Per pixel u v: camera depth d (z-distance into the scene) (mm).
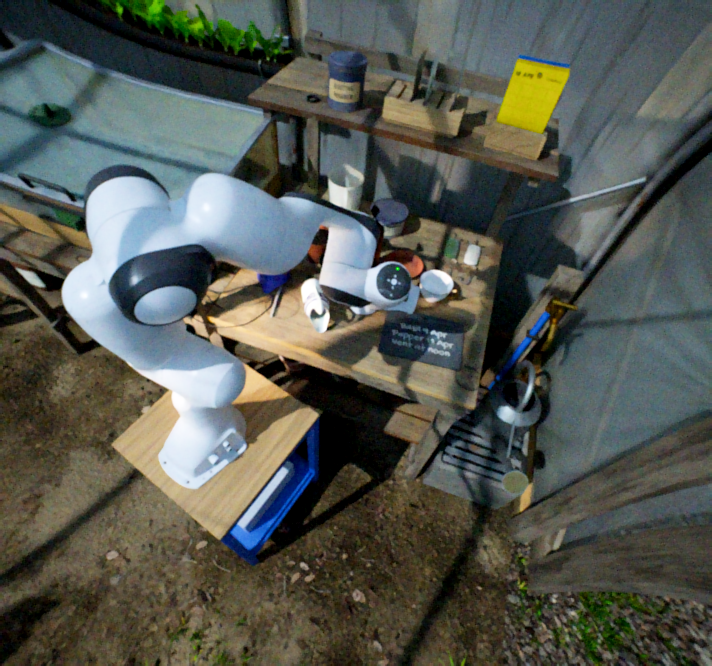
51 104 1171
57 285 1680
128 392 1707
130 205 439
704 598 822
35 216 1120
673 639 1372
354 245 747
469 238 1341
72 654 1222
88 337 1849
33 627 1254
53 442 1549
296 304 1107
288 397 1093
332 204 663
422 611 1324
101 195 450
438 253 1284
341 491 1539
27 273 1569
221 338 1188
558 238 1712
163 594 1289
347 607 1315
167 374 702
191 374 690
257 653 1222
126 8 1301
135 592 1288
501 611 1341
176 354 636
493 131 840
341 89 872
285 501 1360
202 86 1768
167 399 1059
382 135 889
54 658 1219
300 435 1032
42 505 1416
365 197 1809
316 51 1062
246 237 495
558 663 1286
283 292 1128
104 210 438
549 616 1347
